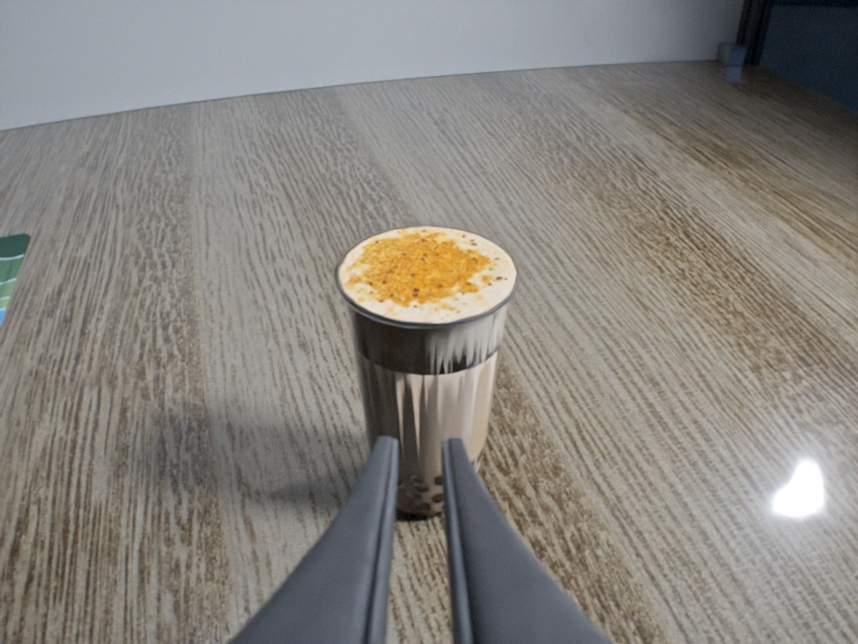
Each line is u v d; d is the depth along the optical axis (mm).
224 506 410
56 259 642
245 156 836
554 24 1107
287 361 521
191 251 652
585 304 584
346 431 463
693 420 471
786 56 1586
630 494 419
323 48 1021
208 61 979
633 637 342
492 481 429
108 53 926
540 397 491
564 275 620
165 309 575
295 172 797
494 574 88
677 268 633
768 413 476
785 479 427
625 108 992
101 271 624
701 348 536
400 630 347
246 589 364
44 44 890
